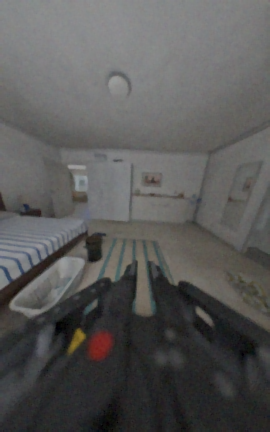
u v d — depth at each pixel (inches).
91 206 127.16
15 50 36.26
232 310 1.97
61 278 48.33
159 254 70.61
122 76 41.86
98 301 2.75
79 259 49.37
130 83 45.48
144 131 83.23
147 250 74.39
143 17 27.70
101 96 52.93
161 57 35.90
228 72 39.22
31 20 29.32
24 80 46.85
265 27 28.21
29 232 54.20
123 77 42.17
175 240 91.87
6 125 80.36
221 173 100.88
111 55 36.13
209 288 47.99
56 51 35.89
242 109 56.04
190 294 2.42
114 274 52.48
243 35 29.85
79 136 98.29
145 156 127.21
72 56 37.04
